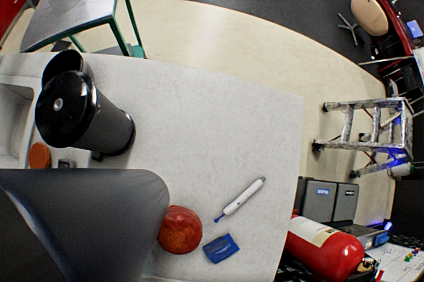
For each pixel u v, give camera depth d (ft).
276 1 5.465
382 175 4.962
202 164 1.219
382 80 5.950
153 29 4.453
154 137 1.201
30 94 1.249
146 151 1.177
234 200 1.183
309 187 2.813
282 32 5.139
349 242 0.976
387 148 2.544
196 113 1.272
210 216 1.166
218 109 1.301
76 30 1.412
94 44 4.122
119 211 0.194
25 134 0.982
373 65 5.984
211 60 4.522
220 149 1.255
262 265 1.147
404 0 3.663
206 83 1.322
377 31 4.401
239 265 1.125
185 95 1.283
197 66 4.433
